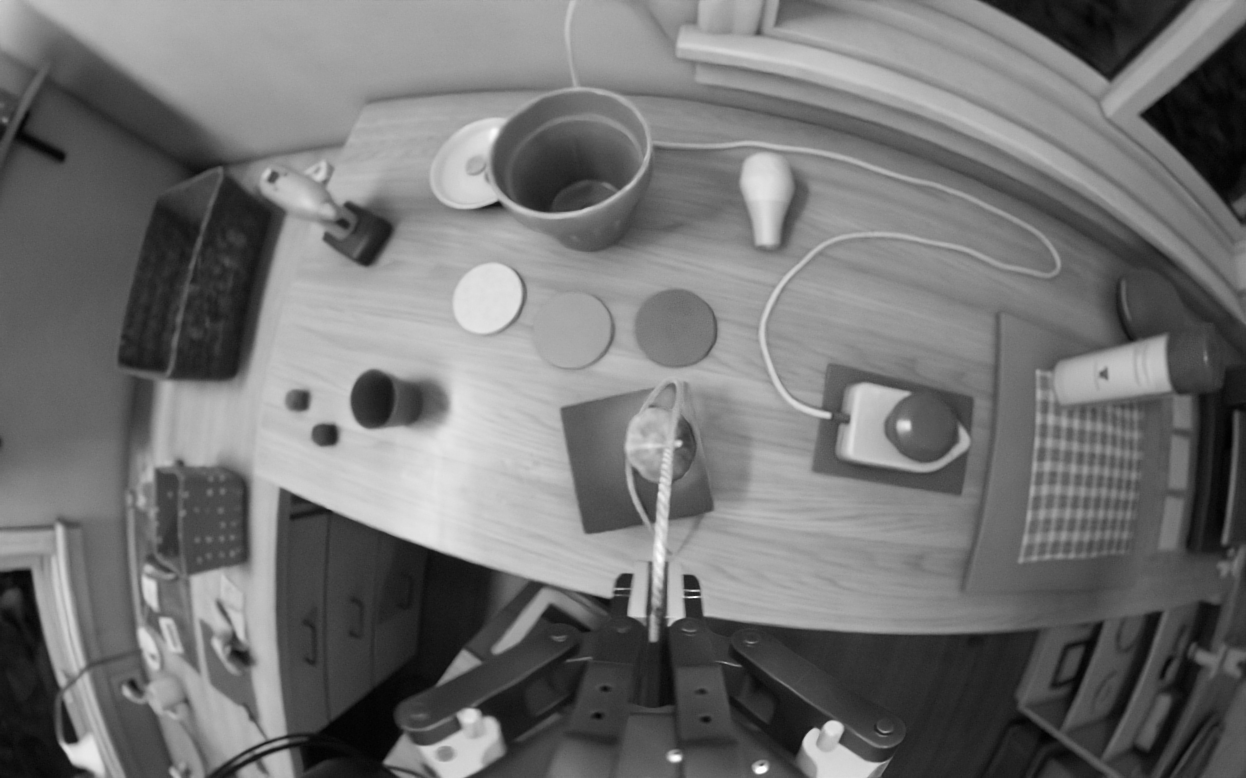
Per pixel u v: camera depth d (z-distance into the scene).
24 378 0.329
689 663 0.106
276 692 0.548
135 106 0.388
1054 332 0.382
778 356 0.425
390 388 0.455
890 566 0.390
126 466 0.642
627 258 0.449
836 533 0.401
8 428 0.285
